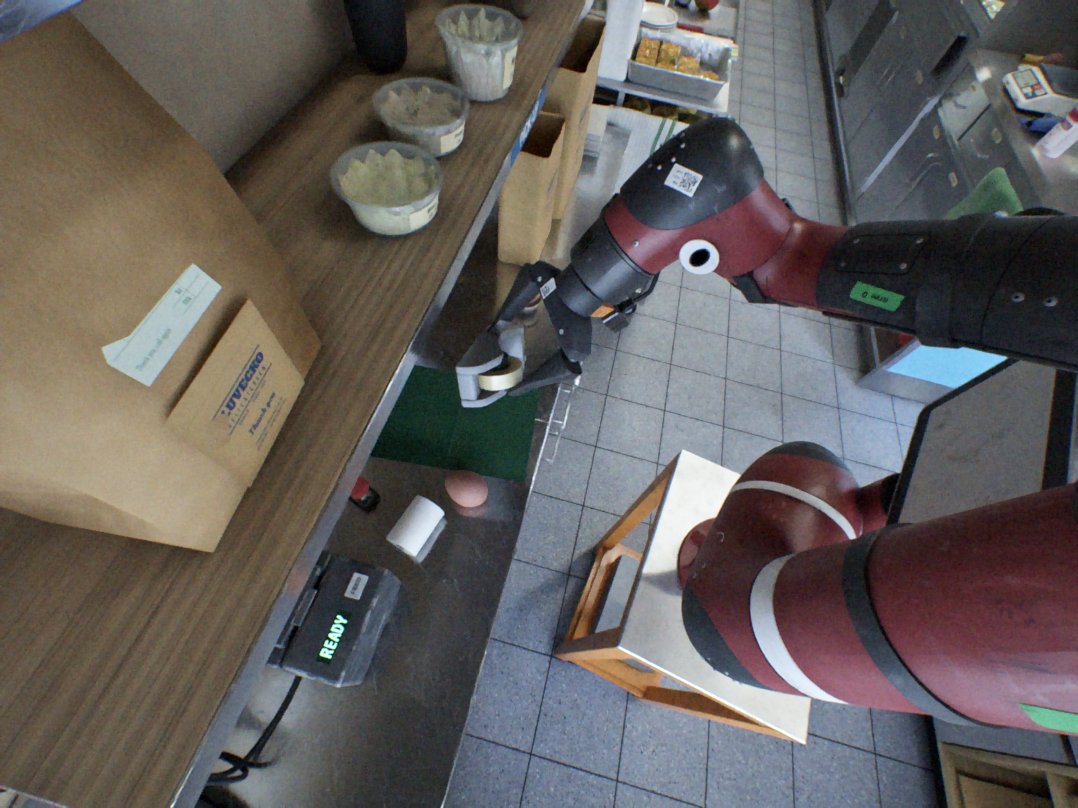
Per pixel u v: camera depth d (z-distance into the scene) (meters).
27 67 0.199
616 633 0.774
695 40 1.459
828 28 3.787
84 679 0.284
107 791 0.260
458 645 0.664
